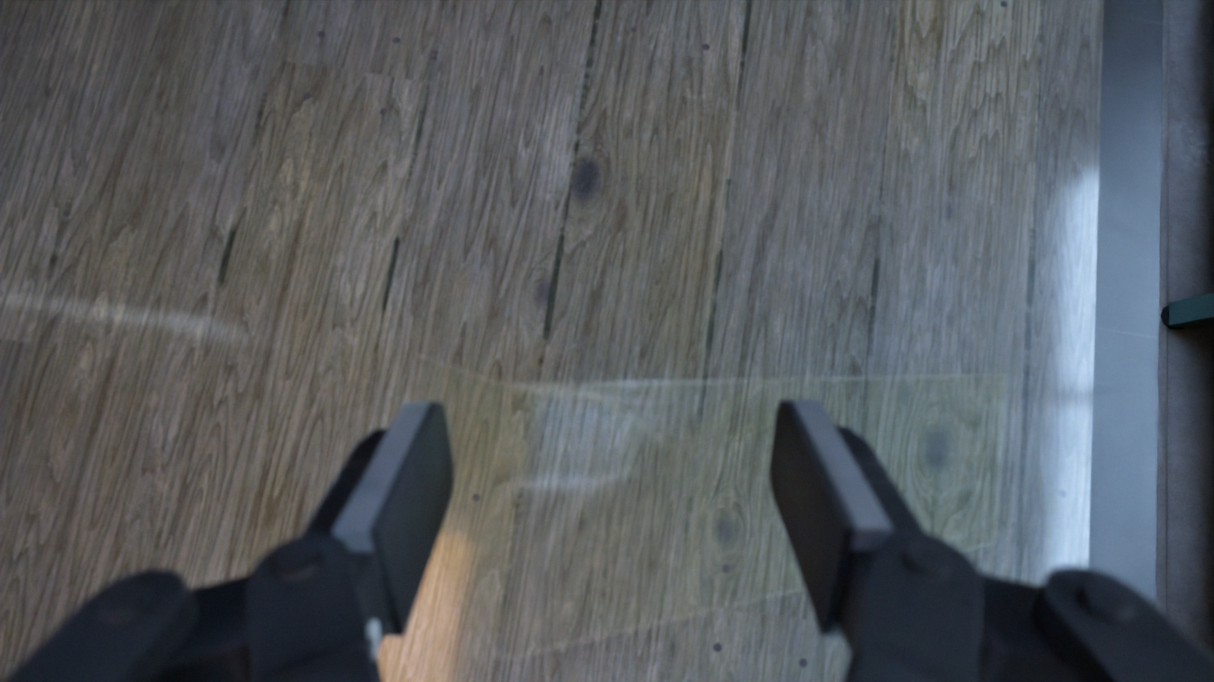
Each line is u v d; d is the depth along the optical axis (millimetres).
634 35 270
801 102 268
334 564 81
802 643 237
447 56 265
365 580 86
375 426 242
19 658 226
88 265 247
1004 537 246
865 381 252
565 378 248
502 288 252
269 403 242
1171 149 1083
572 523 240
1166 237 1060
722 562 240
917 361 254
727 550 241
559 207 258
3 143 252
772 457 126
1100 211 270
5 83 256
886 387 252
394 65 264
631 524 241
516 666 232
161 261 248
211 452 238
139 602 74
